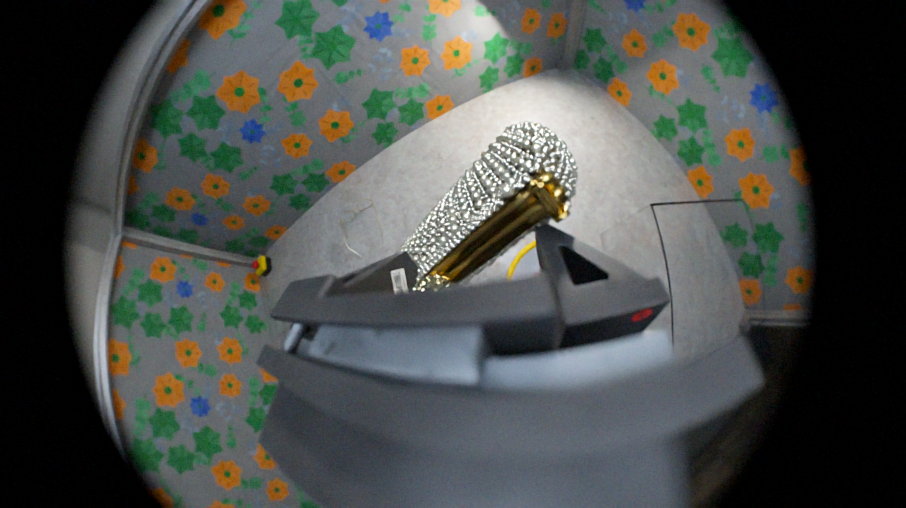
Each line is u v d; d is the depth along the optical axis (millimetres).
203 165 292
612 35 272
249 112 289
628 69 317
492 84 558
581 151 457
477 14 309
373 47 322
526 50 448
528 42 418
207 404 261
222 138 286
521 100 545
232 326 506
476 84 540
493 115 559
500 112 555
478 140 552
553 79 530
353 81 382
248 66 202
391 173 612
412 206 563
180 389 203
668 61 179
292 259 674
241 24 118
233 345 473
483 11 302
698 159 259
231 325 504
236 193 438
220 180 365
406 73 425
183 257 390
